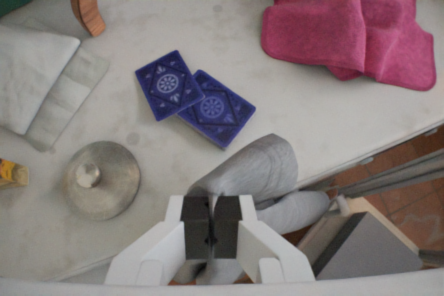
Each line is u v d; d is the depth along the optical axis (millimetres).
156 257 75
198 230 87
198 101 227
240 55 248
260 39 252
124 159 216
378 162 1098
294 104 236
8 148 226
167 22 257
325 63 225
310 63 236
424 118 233
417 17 262
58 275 204
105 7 263
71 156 224
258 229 82
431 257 793
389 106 236
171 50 249
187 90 228
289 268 68
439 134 1131
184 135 228
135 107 235
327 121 232
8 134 229
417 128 232
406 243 872
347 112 234
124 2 265
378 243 777
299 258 71
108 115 233
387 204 1054
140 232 209
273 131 229
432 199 1059
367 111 234
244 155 139
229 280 206
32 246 205
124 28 256
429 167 502
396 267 759
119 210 208
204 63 246
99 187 209
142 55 248
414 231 1027
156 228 81
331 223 891
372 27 236
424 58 247
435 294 51
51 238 207
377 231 786
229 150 225
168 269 83
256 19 258
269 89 239
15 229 208
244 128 230
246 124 229
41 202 214
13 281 51
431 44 250
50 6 266
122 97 237
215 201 93
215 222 86
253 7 262
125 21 258
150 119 232
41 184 218
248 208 92
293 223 267
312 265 853
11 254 203
